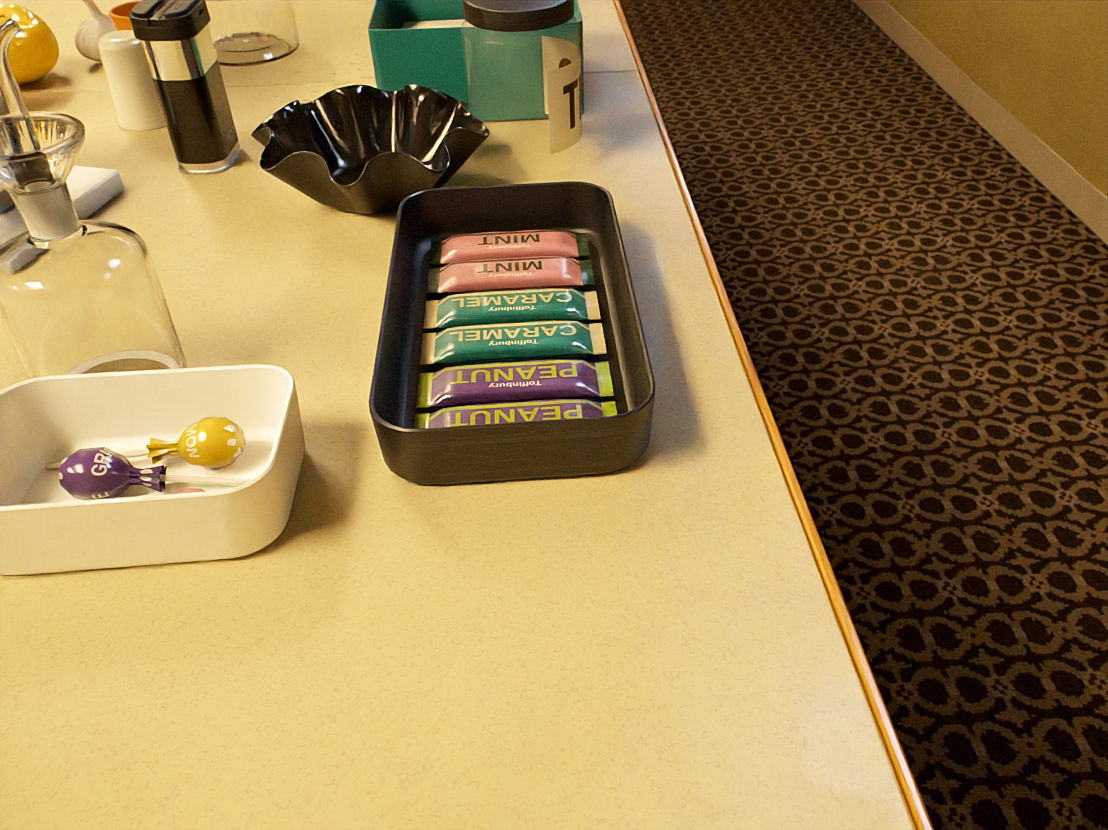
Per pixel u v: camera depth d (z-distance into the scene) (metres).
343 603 0.483
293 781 0.408
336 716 0.432
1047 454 1.955
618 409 0.595
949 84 3.475
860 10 4.279
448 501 0.539
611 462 0.544
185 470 0.559
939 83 3.554
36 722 0.435
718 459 0.562
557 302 0.666
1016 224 2.713
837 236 2.689
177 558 0.500
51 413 0.564
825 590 0.483
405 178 0.784
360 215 0.817
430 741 0.421
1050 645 1.589
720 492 0.540
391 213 0.819
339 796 0.402
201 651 0.462
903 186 2.920
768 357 2.240
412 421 0.589
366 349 0.659
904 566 1.726
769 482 0.546
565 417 0.565
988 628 1.617
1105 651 1.579
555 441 0.529
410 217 0.745
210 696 0.442
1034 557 1.739
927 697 1.514
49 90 1.053
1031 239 2.644
